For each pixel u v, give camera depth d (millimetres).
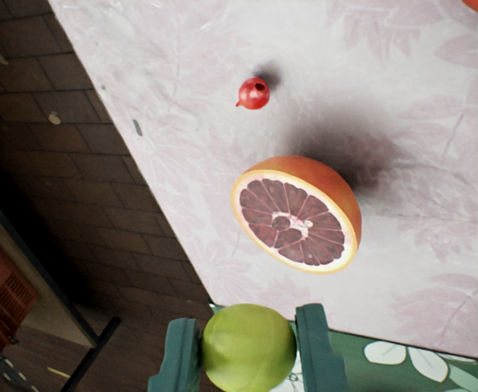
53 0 320
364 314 391
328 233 288
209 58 297
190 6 279
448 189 284
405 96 259
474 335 352
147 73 326
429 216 302
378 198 310
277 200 292
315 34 258
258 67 286
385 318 383
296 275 396
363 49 252
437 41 233
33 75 1788
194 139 346
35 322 2887
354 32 248
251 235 322
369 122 278
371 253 344
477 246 300
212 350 218
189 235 423
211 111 323
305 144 308
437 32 230
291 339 222
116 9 303
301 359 206
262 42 275
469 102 245
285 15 258
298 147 312
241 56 286
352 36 250
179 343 220
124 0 296
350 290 379
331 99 279
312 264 310
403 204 305
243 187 299
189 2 278
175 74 316
